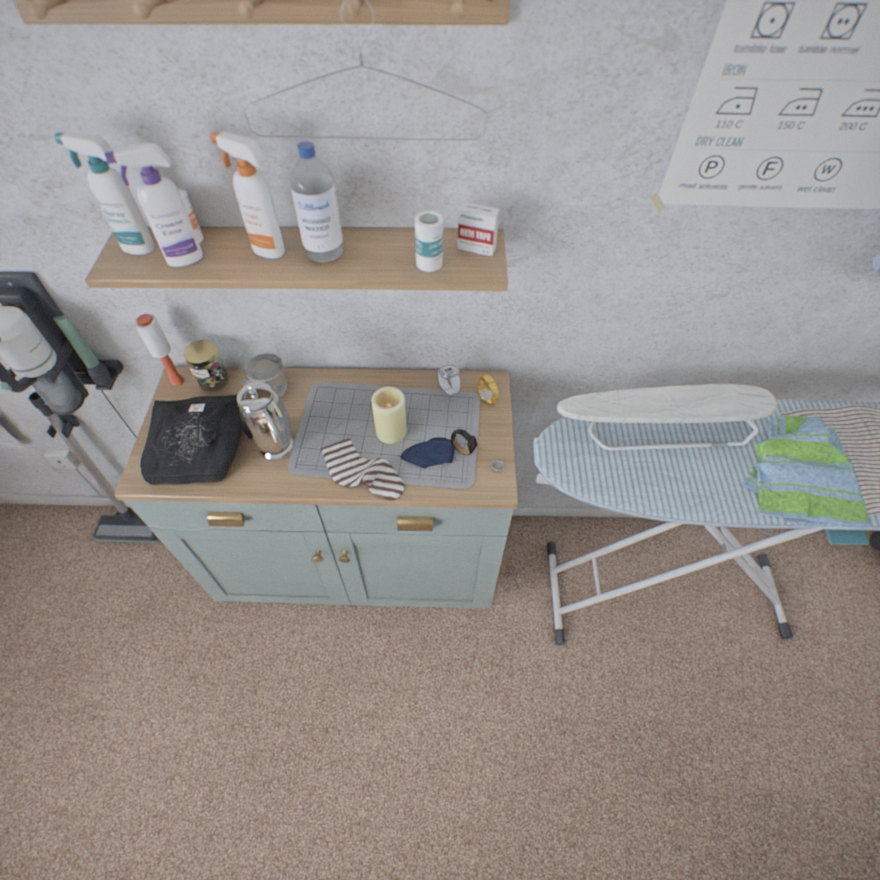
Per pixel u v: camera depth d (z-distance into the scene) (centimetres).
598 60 95.7
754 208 116.9
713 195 114.7
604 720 182.3
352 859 161.8
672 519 125.0
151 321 140.3
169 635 198.4
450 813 168.1
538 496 214.4
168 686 188.8
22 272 134.0
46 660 193.6
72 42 95.5
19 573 211.6
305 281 112.9
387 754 177.2
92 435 189.7
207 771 174.6
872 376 156.7
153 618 201.9
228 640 197.4
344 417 147.9
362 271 114.4
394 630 199.3
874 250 124.2
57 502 226.3
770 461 129.3
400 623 200.7
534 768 174.7
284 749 178.0
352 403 150.5
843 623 199.3
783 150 106.9
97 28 93.8
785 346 148.4
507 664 192.5
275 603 204.9
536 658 193.5
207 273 114.5
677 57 95.0
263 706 185.2
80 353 147.6
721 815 167.2
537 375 160.3
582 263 129.3
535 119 103.9
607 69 96.8
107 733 180.7
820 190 113.1
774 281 131.7
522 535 219.7
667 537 218.7
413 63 96.9
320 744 178.8
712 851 162.3
